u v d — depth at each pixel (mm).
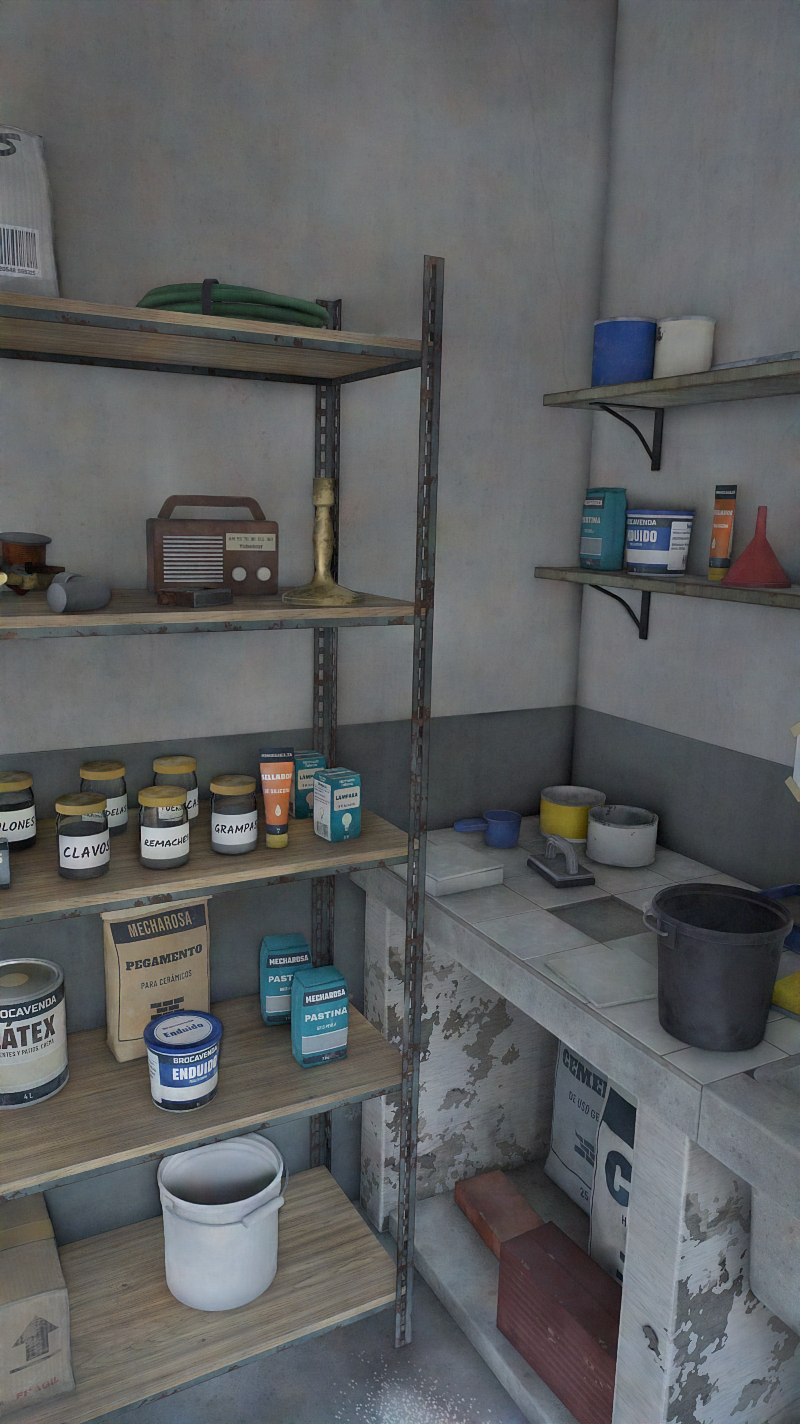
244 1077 1744
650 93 1961
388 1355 1859
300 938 1930
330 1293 1845
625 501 1979
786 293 1717
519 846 2066
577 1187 2194
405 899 1860
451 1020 2153
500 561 2137
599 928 1684
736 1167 1172
